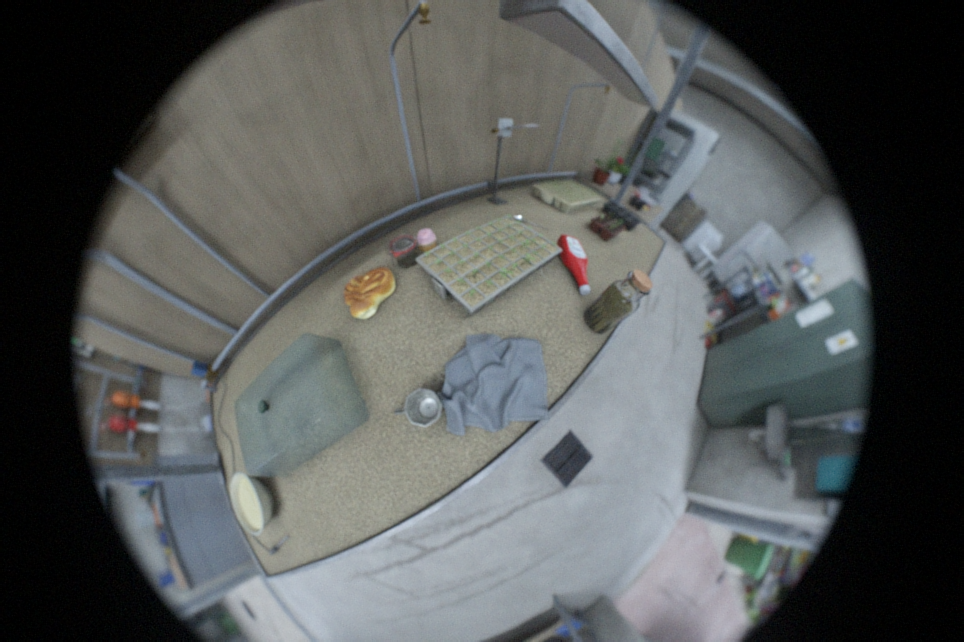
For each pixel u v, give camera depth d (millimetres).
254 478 196
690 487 683
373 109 191
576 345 377
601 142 627
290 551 161
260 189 172
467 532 775
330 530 213
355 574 562
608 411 1046
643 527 668
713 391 842
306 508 224
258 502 160
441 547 726
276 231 280
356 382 342
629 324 1310
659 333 1288
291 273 402
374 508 248
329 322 395
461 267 390
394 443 301
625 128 537
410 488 269
